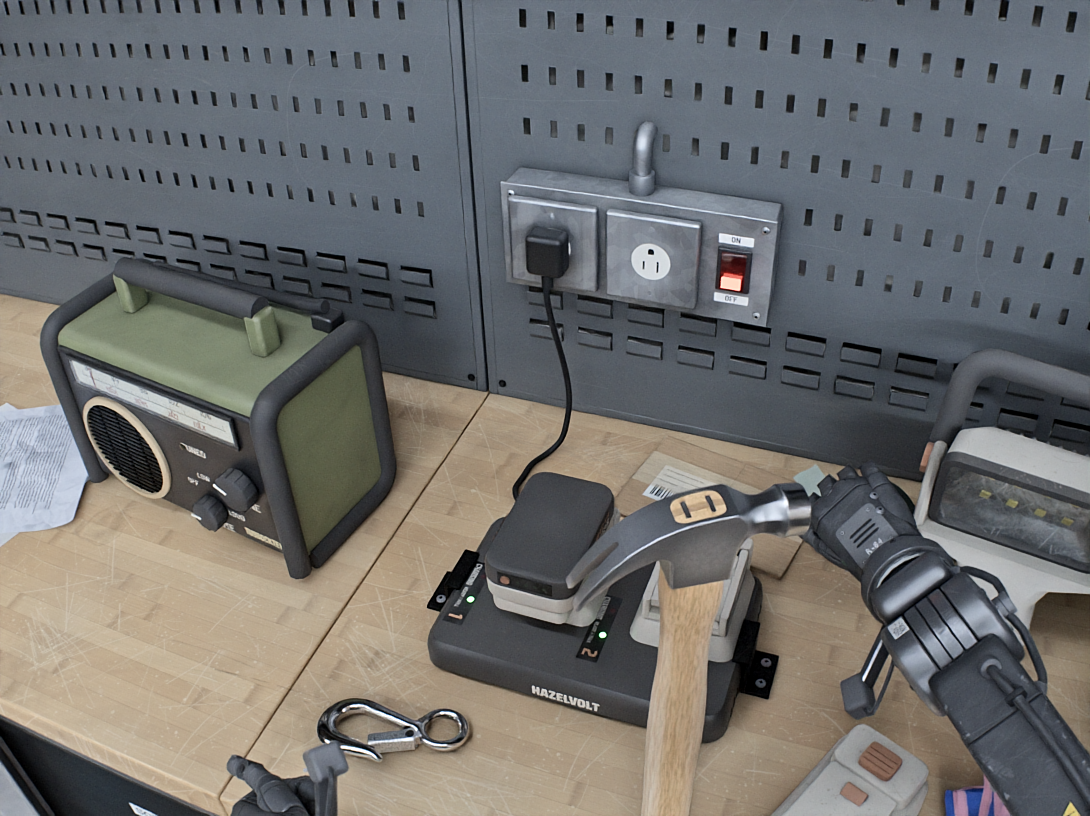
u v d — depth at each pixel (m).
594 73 0.834
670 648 0.524
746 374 0.958
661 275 0.872
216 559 0.910
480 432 1.048
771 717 0.761
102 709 0.774
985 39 0.701
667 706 0.554
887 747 0.654
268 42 0.926
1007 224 0.781
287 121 0.975
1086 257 0.770
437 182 0.958
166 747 0.747
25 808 0.982
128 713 0.772
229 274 1.124
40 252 1.234
